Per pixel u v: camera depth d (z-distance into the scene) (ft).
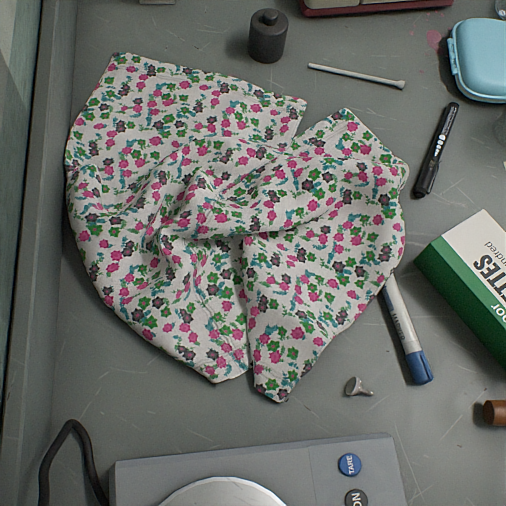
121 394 1.756
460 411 1.819
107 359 1.794
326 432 1.761
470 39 2.290
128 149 2.077
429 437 1.780
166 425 1.732
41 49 1.868
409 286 1.970
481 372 1.873
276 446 1.620
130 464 1.566
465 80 2.246
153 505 1.526
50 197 1.771
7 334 1.522
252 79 2.257
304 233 1.991
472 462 1.761
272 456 1.597
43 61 1.850
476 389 1.850
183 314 1.824
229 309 1.873
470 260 1.842
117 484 1.538
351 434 1.765
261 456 1.595
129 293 1.814
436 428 1.792
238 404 1.772
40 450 1.582
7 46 1.585
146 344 1.821
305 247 1.977
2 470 1.380
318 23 2.395
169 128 2.127
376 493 1.580
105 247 1.816
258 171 2.015
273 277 1.839
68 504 1.629
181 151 1.990
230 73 2.259
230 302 1.884
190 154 2.005
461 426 1.801
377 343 1.883
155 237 1.882
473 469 1.753
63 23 2.029
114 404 1.743
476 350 1.901
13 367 1.474
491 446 1.784
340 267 1.965
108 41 2.272
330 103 2.242
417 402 1.819
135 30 2.304
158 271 1.855
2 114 1.527
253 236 1.919
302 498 1.561
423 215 2.082
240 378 1.804
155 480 1.550
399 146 2.190
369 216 1.976
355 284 1.945
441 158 2.184
